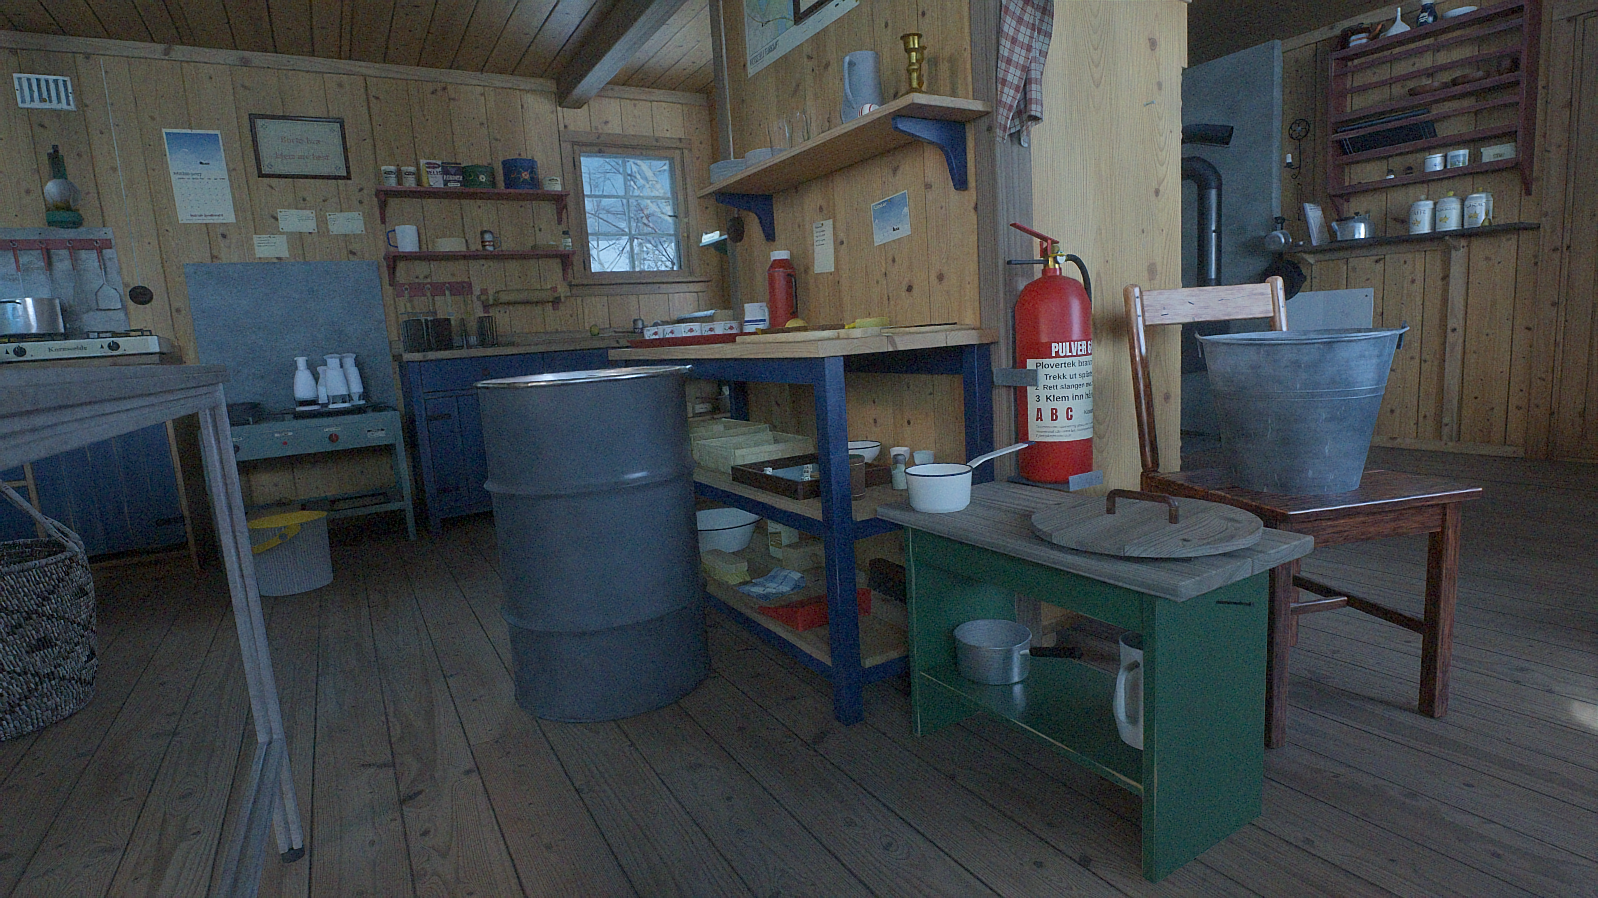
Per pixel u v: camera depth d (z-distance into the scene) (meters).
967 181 1.710
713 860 1.218
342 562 3.181
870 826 1.277
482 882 1.200
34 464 2.875
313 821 1.386
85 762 1.646
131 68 3.307
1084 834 1.220
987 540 1.265
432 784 1.485
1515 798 1.224
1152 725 1.068
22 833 1.396
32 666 1.769
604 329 4.423
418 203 3.914
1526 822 1.167
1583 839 1.120
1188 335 4.261
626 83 4.322
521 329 4.224
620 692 1.695
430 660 2.095
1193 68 4.673
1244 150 4.483
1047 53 1.636
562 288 4.313
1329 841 1.161
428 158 3.917
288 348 3.668
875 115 1.612
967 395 1.722
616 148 4.391
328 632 2.363
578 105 4.196
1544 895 1.023
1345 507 1.332
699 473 2.125
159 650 2.296
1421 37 3.712
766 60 2.346
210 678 2.063
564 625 1.660
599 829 1.317
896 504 1.514
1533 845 1.117
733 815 1.330
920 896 1.111
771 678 1.852
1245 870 1.115
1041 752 1.459
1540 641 1.759
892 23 1.847
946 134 1.662
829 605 1.594
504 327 4.179
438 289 3.980
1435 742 1.395
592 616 1.660
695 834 1.286
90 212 3.281
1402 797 1.250
